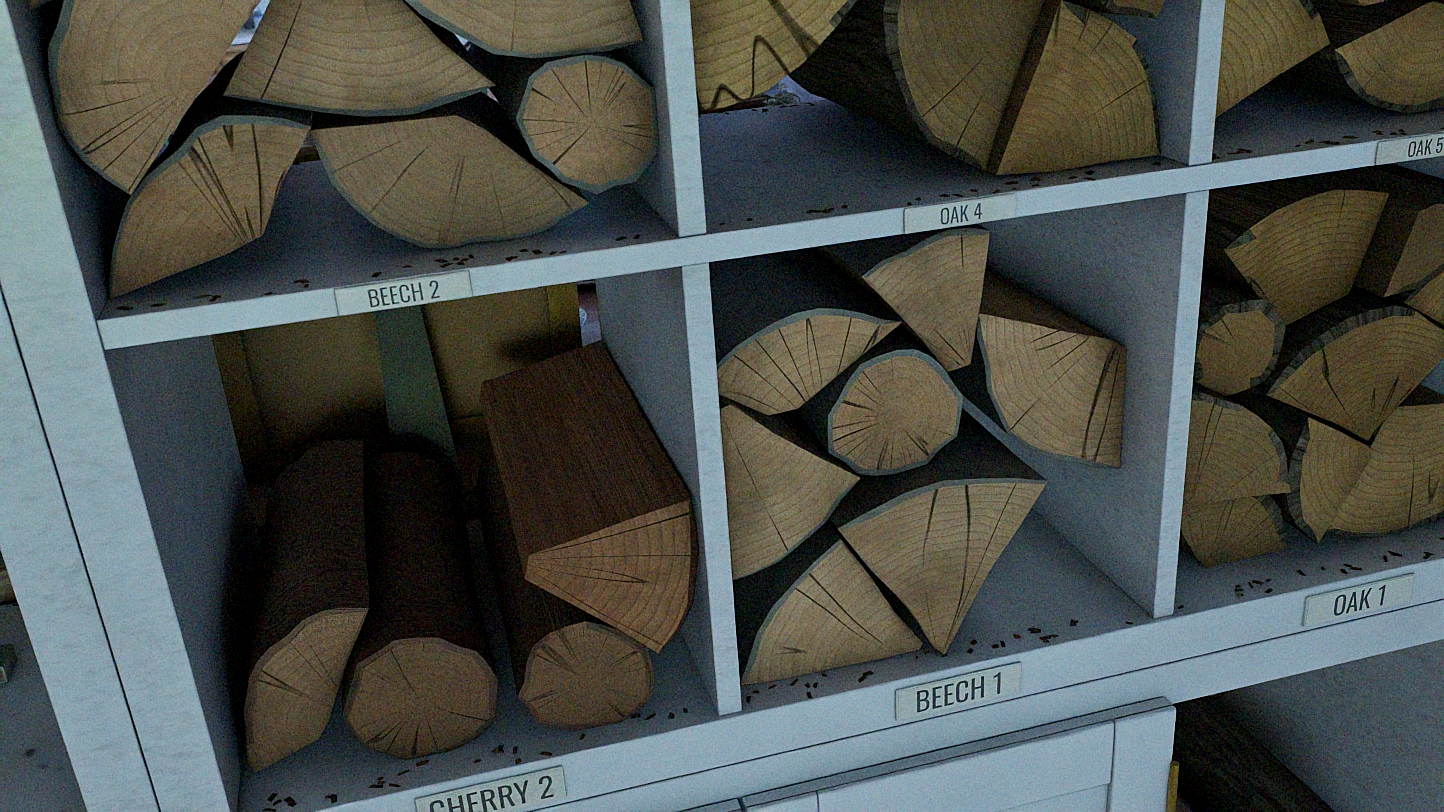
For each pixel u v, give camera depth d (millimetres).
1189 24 855
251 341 1235
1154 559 1010
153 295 768
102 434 753
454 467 1262
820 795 973
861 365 921
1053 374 986
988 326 956
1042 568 1108
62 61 703
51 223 703
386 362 1235
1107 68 871
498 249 809
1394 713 1302
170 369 922
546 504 943
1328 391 1033
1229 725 1386
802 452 926
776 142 1039
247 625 1061
